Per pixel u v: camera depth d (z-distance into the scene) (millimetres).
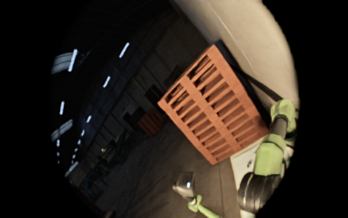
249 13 598
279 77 758
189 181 425
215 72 1554
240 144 1972
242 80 2727
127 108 19385
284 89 781
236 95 1598
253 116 1647
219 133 1993
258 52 863
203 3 1303
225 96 1849
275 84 918
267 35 576
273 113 243
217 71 1546
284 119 211
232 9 767
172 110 1939
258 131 1710
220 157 2157
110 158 12292
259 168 164
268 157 162
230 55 2096
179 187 415
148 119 7692
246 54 1193
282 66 620
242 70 1965
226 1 755
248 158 780
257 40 744
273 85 981
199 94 1723
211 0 1004
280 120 212
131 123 22494
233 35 1171
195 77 1636
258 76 1283
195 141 2065
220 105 1725
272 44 585
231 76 1518
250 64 1292
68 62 10683
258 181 148
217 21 1345
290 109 223
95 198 7891
